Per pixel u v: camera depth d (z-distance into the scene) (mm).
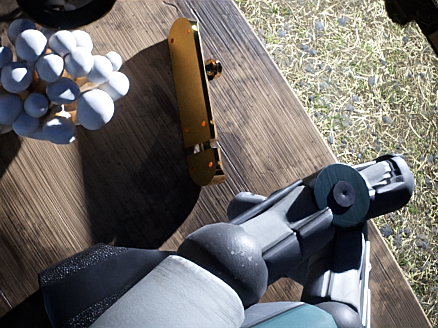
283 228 114
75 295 295
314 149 411
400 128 1494
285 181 397
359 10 1519
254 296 105
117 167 357
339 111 1429
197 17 397
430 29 1620
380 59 1507
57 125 293
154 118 372
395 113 1493
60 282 295
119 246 348
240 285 103
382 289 410
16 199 330
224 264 103
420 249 1447
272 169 396
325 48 1453
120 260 311
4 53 262
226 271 103
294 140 406
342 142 1412
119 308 96
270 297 377
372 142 1444
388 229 1412
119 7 378
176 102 380
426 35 1607
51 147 344
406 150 1488
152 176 364
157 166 367
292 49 1415
